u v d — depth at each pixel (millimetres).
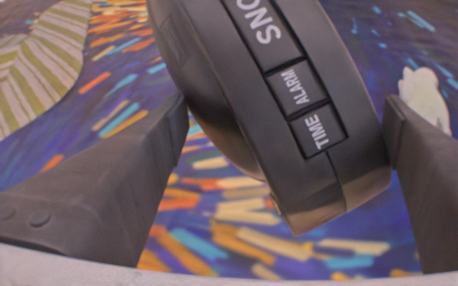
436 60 299
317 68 104
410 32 331
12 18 454
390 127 112
